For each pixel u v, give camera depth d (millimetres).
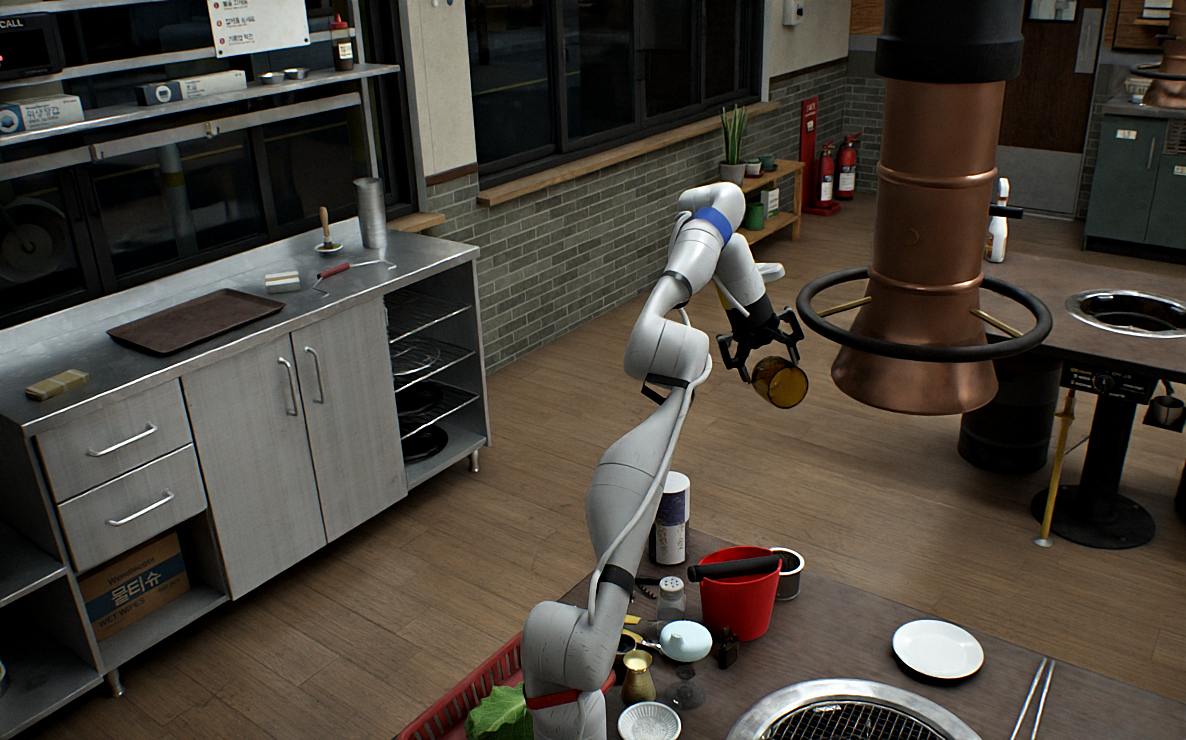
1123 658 2529
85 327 2653
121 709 2479
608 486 1210
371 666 2614
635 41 4774
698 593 1714
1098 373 2596
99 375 2349
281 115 3014
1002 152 6374
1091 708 1422
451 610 2824
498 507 3325
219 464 2581
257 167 3210
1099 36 5791
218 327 2607
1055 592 2795
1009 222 6203
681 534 1769
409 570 3009
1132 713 1408
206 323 2638
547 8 4268
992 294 3013
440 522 3251
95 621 2520
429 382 3580
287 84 2813
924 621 1596
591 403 4029
